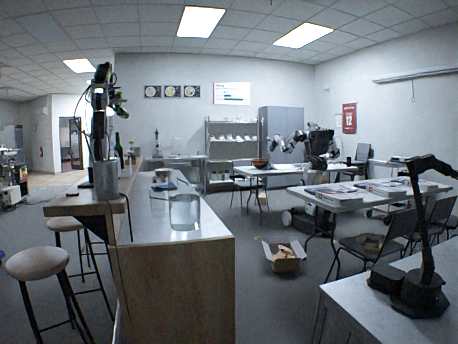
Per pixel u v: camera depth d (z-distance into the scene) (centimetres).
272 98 595.2
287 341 141.1
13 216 360.1
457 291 61.2
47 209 68.6
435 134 321.6
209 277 88.0
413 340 47.3
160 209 121.8
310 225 311.3
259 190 580.8
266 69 581.5
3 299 150.7
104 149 104.6
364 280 79.8
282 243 270.9
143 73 507.1
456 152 287.7
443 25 269.2
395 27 324.5
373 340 53.1
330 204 183.8
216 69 549.4
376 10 282.3
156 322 84.7
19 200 414.5
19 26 268.0
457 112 279.1
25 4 218.0
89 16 297.9
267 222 370.4
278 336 146.5
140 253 80.0
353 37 398.8
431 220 166.7
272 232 331.4
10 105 806.4
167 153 545.3
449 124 295.1
